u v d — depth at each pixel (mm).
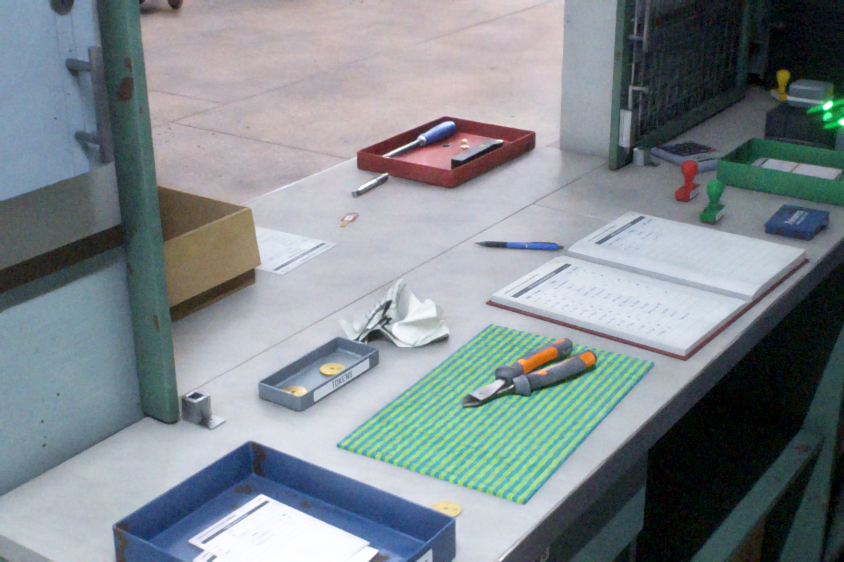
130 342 1446
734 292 1773
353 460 1390
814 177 2143
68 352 1371
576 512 1340
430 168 2259
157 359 1433
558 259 1894
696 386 1566
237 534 1248
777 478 2253
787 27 2786
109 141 1176
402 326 1665
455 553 1216
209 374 1587
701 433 2404
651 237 1958
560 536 1359
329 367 1587
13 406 1325
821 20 2737
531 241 2002
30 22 1126
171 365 1440
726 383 2481
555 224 2072
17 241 1281
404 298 1708
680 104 2615
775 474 2265
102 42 1307
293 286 1846
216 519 1281
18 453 1344
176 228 1919
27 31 1125
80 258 1356
